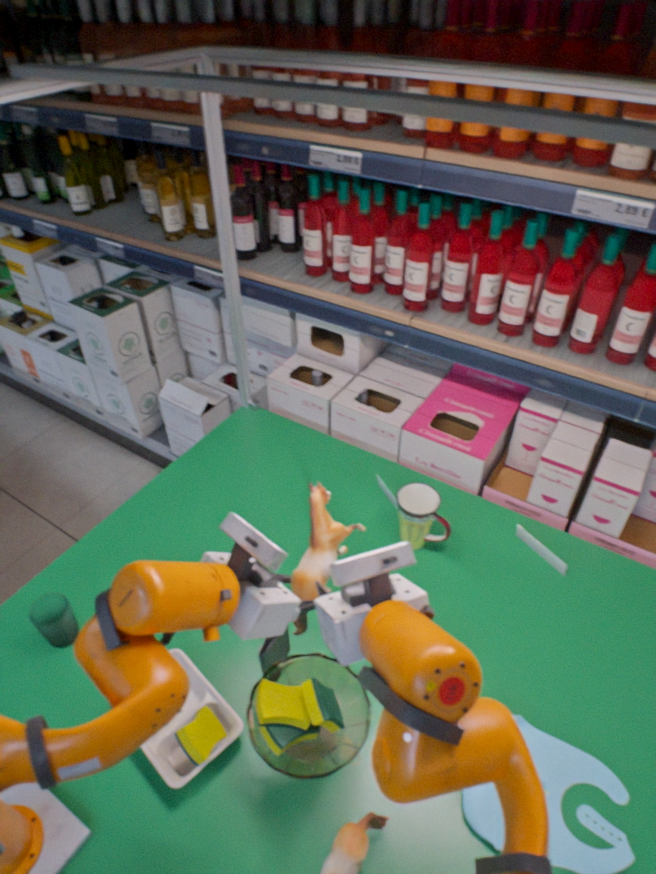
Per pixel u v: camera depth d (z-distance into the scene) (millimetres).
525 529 1423
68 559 1365
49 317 2776
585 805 947
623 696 1094
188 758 1019
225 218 1418
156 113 1647
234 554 681
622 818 931
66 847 894
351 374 1834
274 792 976
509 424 1651
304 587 823
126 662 555
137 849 908
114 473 2637
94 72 804
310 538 845
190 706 1093
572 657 1160
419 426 1617
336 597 673
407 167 1321
